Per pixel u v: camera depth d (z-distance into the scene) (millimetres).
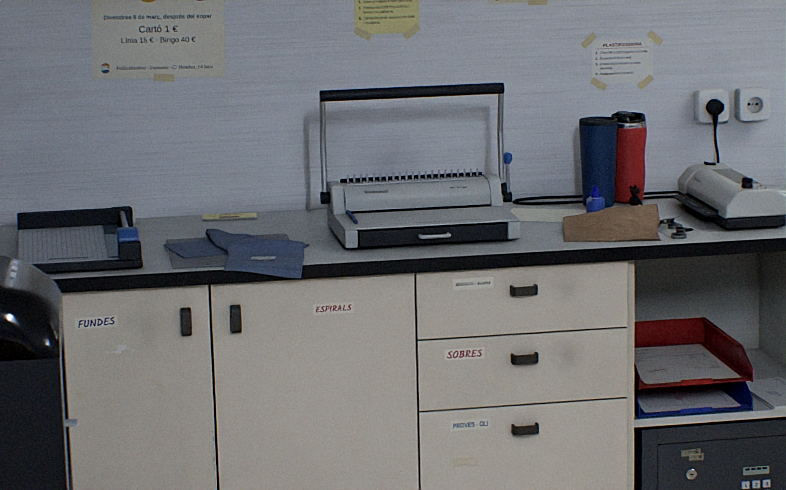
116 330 4341
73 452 4377
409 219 4552
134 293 4331
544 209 4878
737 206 4579
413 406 4479
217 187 4914
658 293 5120
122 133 4852
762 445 4708
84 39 4795
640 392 4797
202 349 4378
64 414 3123
